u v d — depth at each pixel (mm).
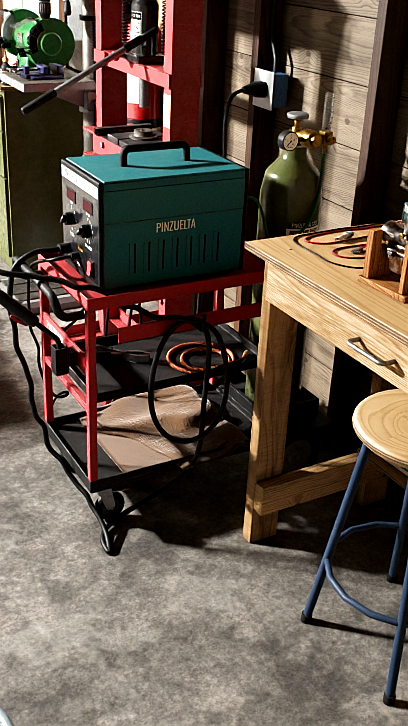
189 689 1924
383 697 1913
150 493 2577
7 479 2608
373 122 2404
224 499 2567
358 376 2803
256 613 2147
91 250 2154
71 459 2437
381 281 1806
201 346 2574
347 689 1945
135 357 2448
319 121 2752
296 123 2381
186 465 2441
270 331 2103
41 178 3986
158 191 2121
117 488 2426
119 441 2543
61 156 3989
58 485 2592
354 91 2578
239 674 1970
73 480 2418
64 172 2220
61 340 2317
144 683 1934
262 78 2823
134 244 2149
